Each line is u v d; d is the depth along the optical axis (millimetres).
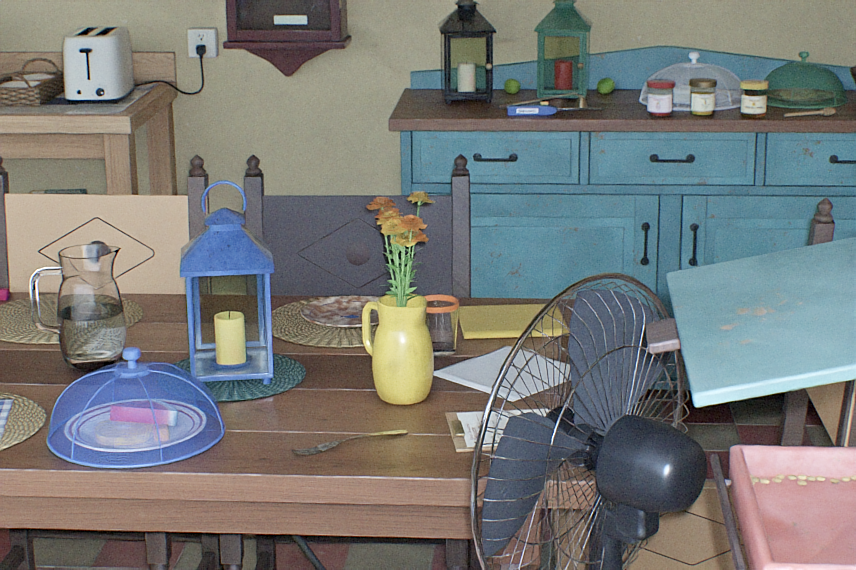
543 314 1832
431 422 2659
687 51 4875
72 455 2509
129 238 3446
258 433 2621
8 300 3332
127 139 4539
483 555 1830
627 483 1853
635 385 1984
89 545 3981
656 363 2008
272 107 5048
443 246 3414
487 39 4674
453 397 2768
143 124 5095
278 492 2468
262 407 2733
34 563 3682
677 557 2875
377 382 2736
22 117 4518
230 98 5050
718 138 4494
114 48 4635
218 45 5006
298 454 2522
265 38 4837
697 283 1498
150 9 4990
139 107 4617
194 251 2763
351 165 5080
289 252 3431
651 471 1836
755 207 4541
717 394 1237
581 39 4670
